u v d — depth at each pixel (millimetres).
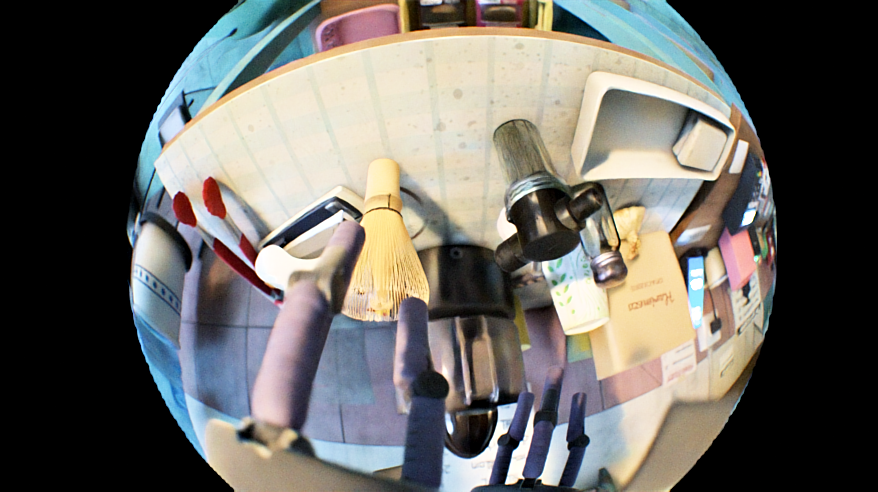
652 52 232
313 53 751
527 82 183
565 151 243
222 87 226
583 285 305
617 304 344
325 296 83
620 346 318
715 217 368
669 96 155
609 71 169
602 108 197
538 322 595
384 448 481
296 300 75
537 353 565
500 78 180
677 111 187
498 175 265
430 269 334
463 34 157
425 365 122
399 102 190
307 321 72
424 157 238
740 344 471
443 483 438
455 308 316
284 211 268
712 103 165
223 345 573
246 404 504
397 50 155
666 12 465
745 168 235
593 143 230
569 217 163
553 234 166
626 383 513
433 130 216
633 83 159
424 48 156
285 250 284
